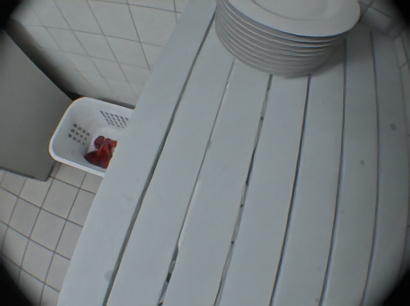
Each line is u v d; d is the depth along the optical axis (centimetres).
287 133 29.3
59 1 60.0
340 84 32.4
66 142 113.8
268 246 24.4
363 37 36.5
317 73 33.0
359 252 24.1
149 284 22.7
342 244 24.4
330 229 25.1
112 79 102.1
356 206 26.0
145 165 27.3
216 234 24.7
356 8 25.3
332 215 25.6
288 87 31.9
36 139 107.8
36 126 105.5
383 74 33.6
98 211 25.2
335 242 24.6
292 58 26.9
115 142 131.4
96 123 131.4
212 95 31.1
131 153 27.8
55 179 124.5
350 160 28.1
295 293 22.6
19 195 120.2
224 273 50.9
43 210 117.9
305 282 23.0
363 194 26.6
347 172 27.6
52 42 83.9
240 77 32.2
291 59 26.8
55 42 83.4
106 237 24.2
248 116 30.0
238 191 26.5
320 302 22.8
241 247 24.3
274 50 26.2
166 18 58.3
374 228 25.6
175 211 25.5
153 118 29.6
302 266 23.6
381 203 26.2
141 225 24.9
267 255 24.0
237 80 32.0
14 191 120.8
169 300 22.2
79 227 115.7
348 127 29.9
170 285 22.7
